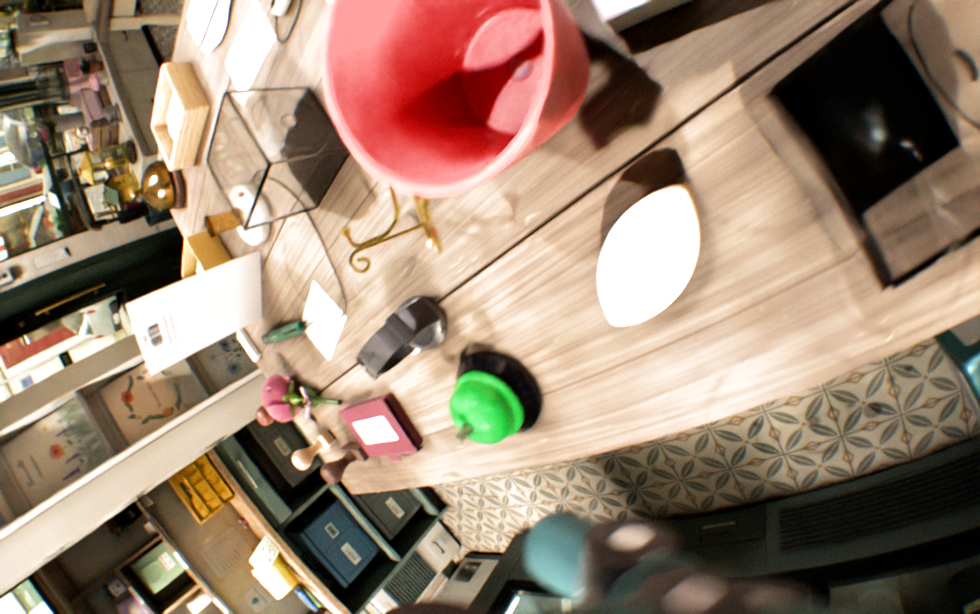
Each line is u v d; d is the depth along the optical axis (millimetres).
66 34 1678
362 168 290
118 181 1961
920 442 760
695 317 202
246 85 329
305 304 414
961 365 190
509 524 2001
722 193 170
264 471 2086
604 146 193
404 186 152
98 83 1781
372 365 270
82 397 465
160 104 397
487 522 2110
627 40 164
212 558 1664
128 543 1418
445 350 320
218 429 637
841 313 155
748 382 197
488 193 242
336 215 328
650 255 176
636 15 145
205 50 341
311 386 490
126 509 1392
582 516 88
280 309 453
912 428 768
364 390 417
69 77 1753
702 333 203
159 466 539
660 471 1338
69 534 391
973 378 182
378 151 161
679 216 162
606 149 193
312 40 265
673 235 167
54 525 380
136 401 540
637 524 78
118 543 1384
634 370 236
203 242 463
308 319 423
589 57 177
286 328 435
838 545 761
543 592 1406
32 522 358
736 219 171
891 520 678
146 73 2019
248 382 715
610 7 141
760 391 195
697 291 196
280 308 452
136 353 587
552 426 291
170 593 1435
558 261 235
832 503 886
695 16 143
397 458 410
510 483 1837
